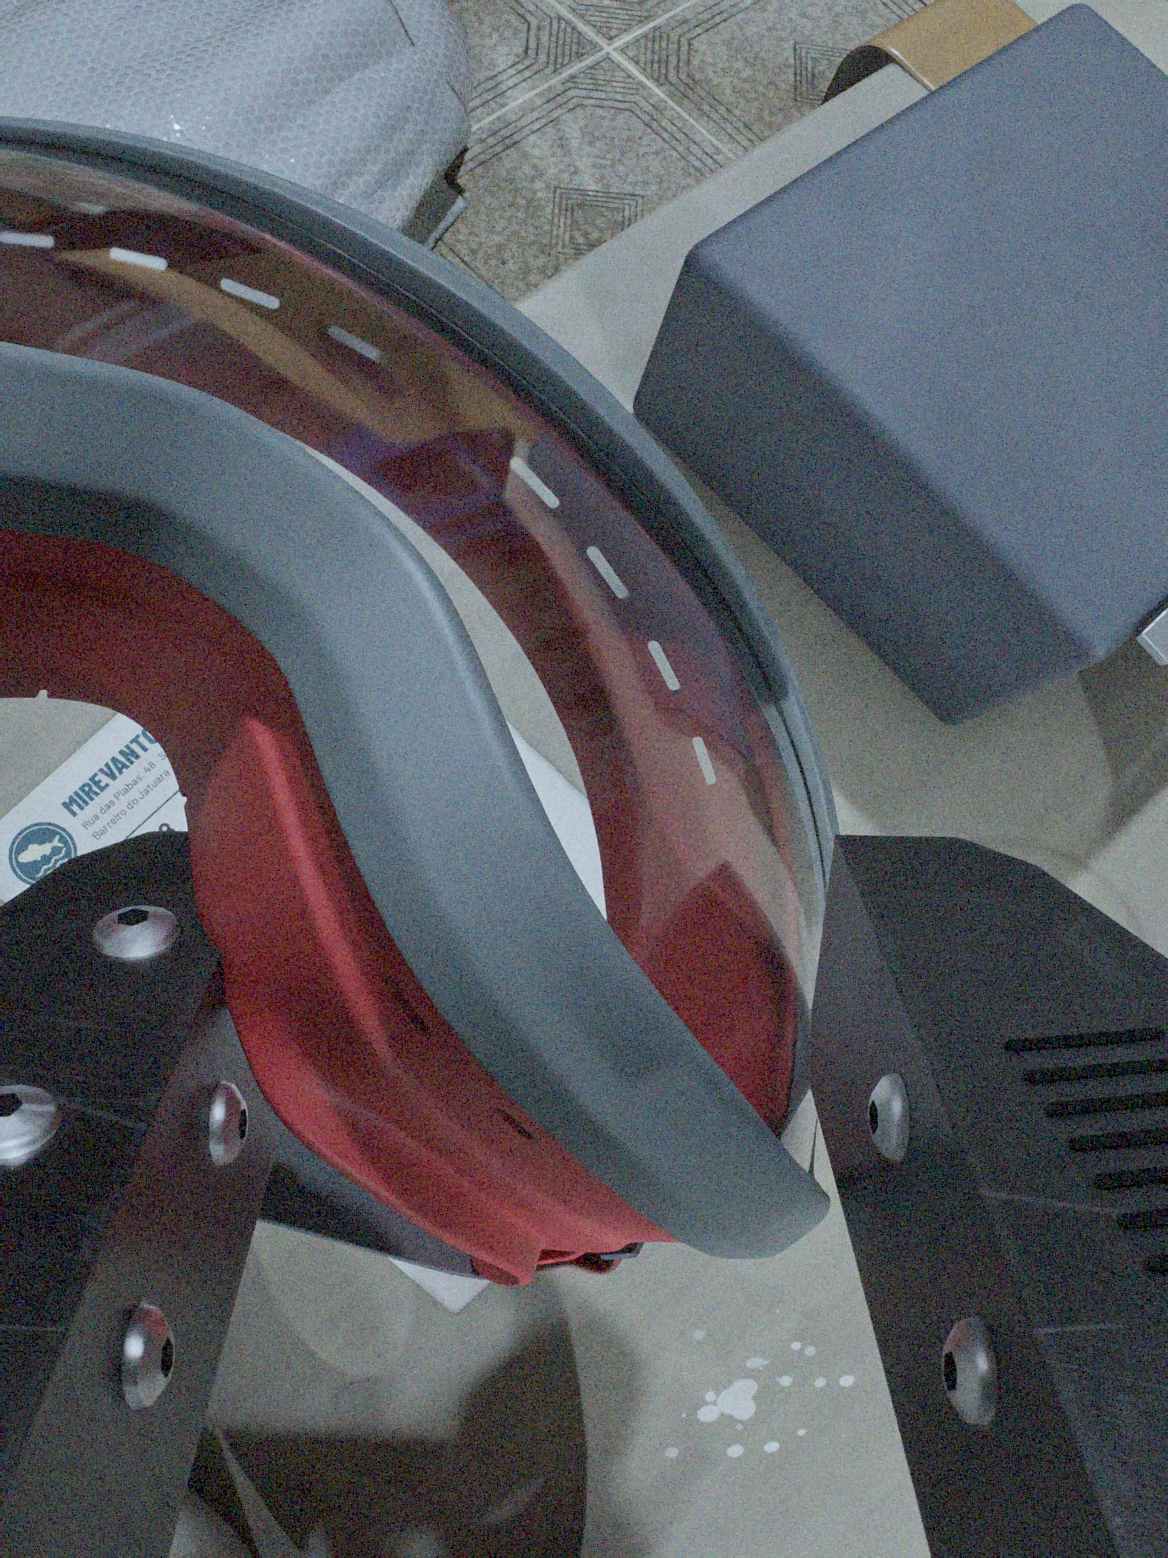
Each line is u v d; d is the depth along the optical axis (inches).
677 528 4.70
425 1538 9.93
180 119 36.48
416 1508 9.96
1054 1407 2.07
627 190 47.24
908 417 8.85
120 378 2.65
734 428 10.39
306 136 38.32
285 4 38.00
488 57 47.72
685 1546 10.12
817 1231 10.71
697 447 11.19
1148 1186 2.55
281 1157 5.69
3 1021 3.04
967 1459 2.49
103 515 2.75
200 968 3.28
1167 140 9.57
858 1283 10.67
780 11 49.57
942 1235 2.78
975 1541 2.40
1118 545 8.86
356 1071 3.21
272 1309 10.14
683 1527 10.15
